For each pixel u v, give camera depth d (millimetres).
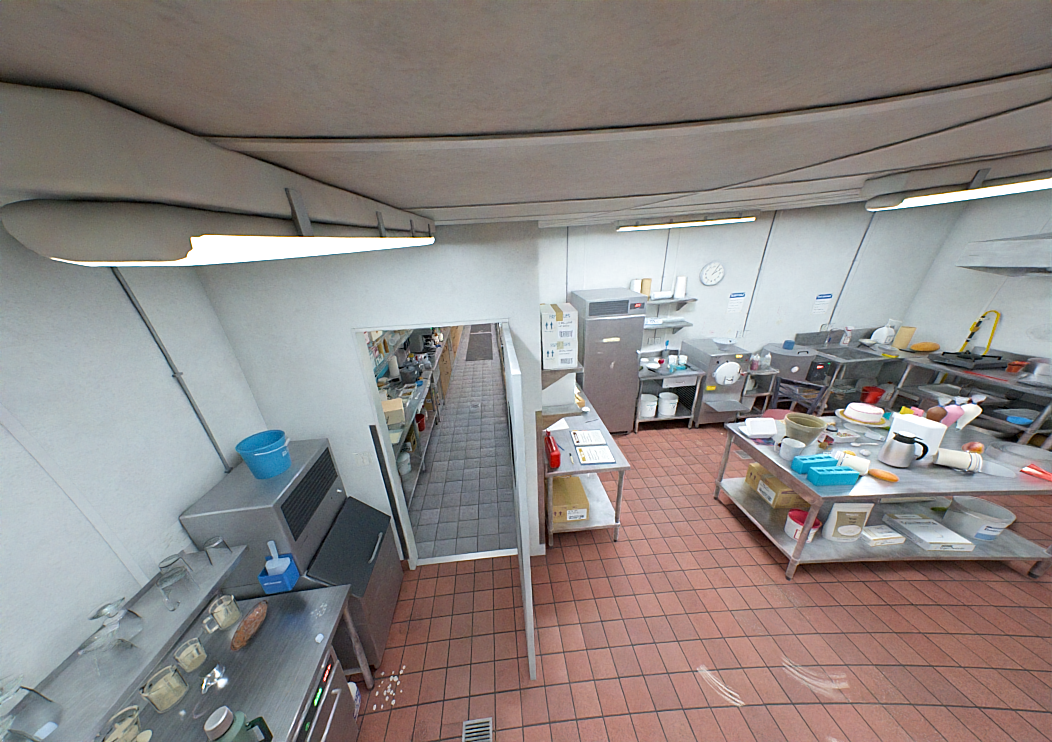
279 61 162
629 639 2359
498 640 2385
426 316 2031
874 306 4845
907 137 481
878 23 177
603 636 2377
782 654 2279
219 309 1931
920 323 4799
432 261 1906
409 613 2586
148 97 205
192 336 1786
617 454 2806
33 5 140
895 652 2314
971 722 2066
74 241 233
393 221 733
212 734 1170
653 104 237
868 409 2933
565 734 1964
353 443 2357
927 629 2438
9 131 199
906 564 2839
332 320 1999
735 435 3035
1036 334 3996
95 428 1379
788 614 2489
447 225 1837
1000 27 209
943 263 4574
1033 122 532
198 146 252
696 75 200
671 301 4301
